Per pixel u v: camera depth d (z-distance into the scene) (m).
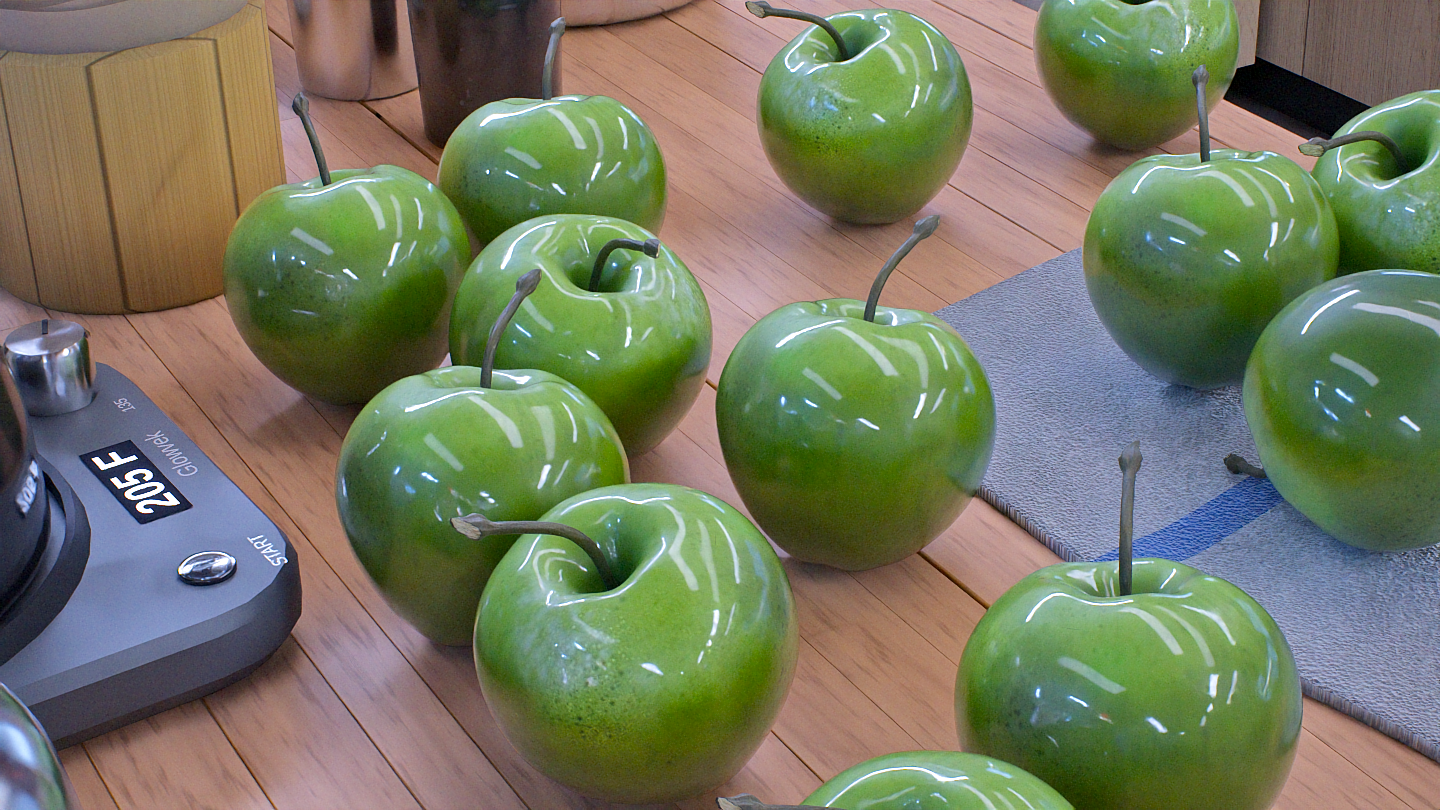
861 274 0.810
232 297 0.709
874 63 0.798
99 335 0.784
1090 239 0.707
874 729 0.588
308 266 0.691
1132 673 0.491
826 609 0.635
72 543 0.612
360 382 0.710
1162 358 0.702
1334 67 3.173
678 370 0.664
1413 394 0.605
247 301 0.703
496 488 0.577
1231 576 0.639
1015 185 0.872
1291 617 0.620
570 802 0.566
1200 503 0.672
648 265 0.671
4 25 0.747
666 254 0.679
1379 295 0.620
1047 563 0.651
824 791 0.464
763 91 0.821
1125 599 0.504
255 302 0.700
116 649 0.581
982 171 0.883
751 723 0.533
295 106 0.735
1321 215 0.691
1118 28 0.849
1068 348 0.755
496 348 0.610
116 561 0.615
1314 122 3.339
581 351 0.650
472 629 0.597
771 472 0.615
